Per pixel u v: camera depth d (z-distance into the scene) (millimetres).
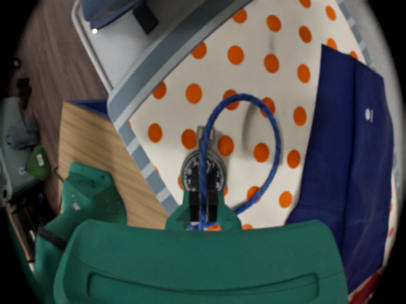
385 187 173
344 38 159
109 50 211
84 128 413
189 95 196
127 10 189
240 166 201
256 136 194
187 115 199
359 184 169
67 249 93
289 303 78
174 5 193
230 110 193
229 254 106
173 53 192
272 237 113
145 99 204
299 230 114
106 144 411
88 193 360
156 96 200
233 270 97
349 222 179
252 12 172
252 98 177
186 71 192
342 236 196
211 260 103
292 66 177
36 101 1215
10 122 1052
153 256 104
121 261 98
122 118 211
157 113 203
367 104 156
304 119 184
